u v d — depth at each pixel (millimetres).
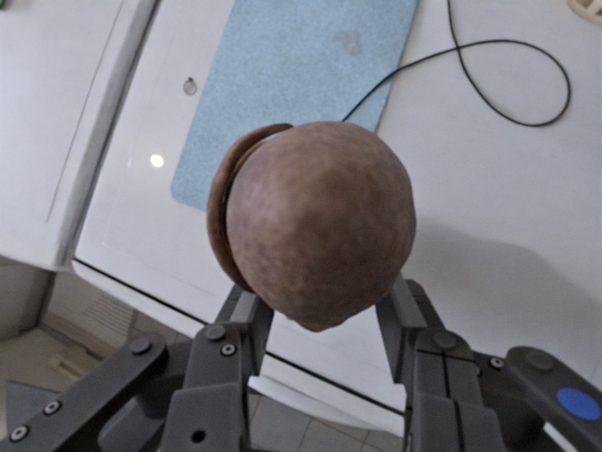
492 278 289
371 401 413
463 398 53
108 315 1509
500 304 286
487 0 294
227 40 353
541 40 282
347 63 321
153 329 1455
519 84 286
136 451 66
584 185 271
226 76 352
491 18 293
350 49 321
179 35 373
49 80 412
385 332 95
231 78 351
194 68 367
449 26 302
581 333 269
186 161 361
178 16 375
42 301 1618
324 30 328
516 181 286
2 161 429
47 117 411
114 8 390
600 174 268
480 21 295
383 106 316
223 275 351
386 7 313
